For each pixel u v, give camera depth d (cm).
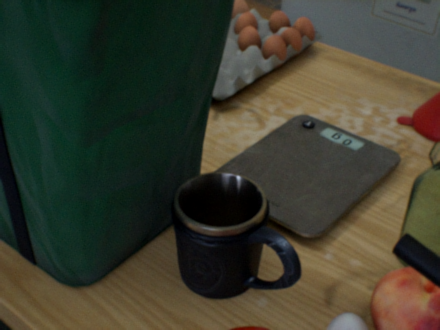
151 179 62.7
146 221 67.0
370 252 71.1
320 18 220.9
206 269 62.4
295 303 65.0
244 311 64.0
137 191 61.4
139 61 51.9
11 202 63.1
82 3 43.6
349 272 68.6
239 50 105.8
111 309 64.0
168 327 62.3
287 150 84.0
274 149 84.2
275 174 79.7
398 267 69.3
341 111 95.7
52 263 64.3
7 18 47.5
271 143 85.3
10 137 56.1
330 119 93.9
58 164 54.0
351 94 99.9
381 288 58.0
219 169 80.4
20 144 55.5
